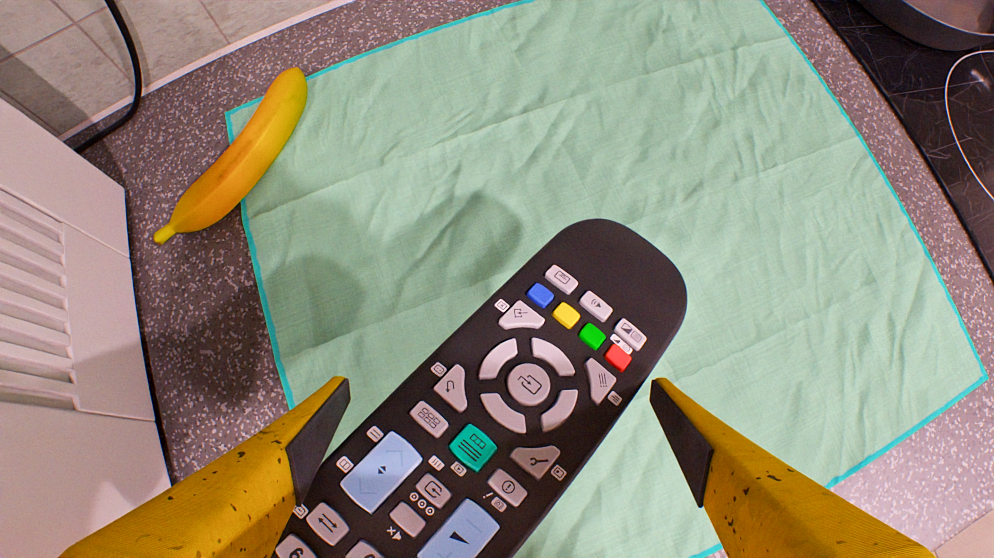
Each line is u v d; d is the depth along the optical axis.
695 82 0.396
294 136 0.396
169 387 0.342
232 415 0.335
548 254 0.161
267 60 0.423
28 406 0.211
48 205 0.274
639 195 0.369
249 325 0.353
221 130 0.403
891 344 0.329
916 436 0.310
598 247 0.165
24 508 0.186
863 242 0.352
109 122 0.416
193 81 0.422
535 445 0.131
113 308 0.317
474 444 0.127
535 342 0.143
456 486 0.123
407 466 0.122
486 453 0.126
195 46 0.408
